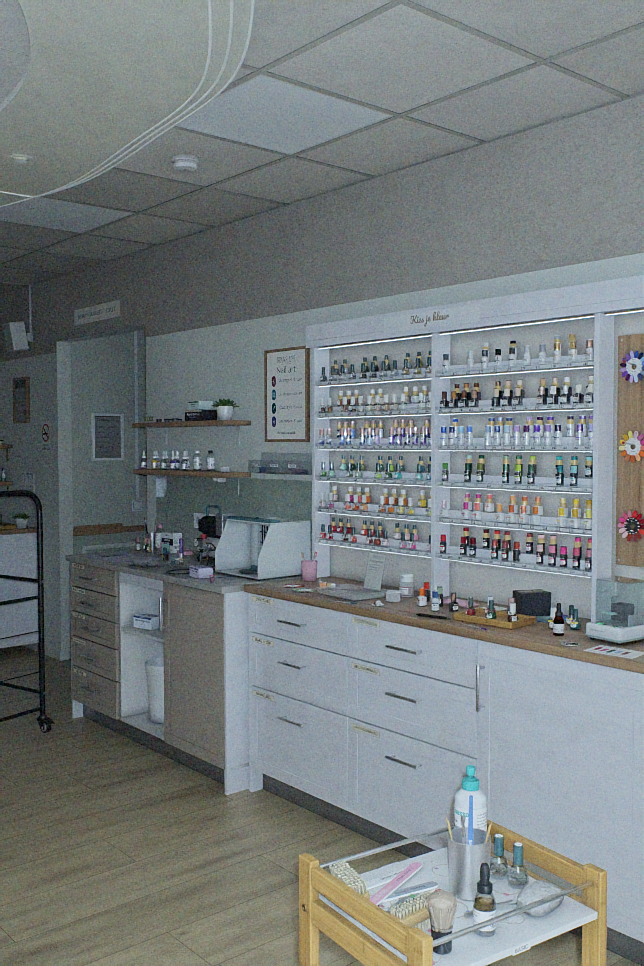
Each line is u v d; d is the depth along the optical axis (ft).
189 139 11.476
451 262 12.061
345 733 11.683
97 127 9.325
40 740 15.602
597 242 10.426
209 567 13.868
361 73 9.429
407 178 12.608
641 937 8.624
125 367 22.141
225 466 16.104
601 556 10.219
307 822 12.217
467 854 4.848
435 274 12.277
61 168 10.717
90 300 19.681
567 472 10.755
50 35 7.217
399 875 5.111
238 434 15.727
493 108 10.423
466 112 10.548
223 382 16.074
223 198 14.244
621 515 10.205
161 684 15.152
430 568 12.431
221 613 13.112
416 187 12.488
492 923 4.394
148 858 11.168
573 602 10.746
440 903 4.334
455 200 11.978
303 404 14.385
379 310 13.113
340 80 9.611
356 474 13.090
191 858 11.165
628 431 10.109
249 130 11.110
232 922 9.675
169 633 14.213
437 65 9.233
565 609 10.832
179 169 12.212
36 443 21.997
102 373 21.761
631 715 8.644
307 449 14.408
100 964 8.901
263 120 10.765
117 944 9.255
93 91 8.369
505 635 9.691
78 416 21.407
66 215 15.248
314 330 13.557
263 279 15.104
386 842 11.473
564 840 9.250
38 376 21.799
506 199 11.363
